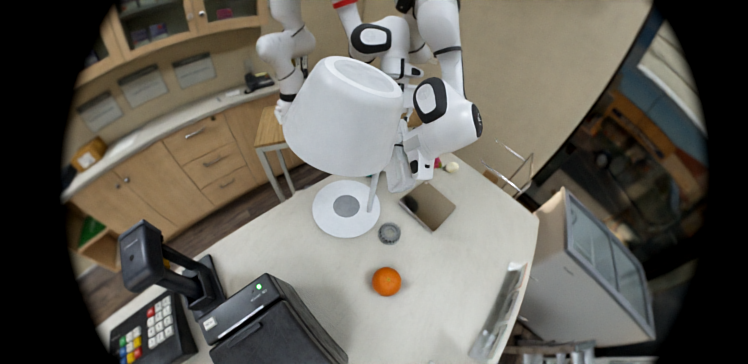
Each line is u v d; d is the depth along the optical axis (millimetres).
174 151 677
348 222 428
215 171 994
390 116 209
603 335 429
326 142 199
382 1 1162
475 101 1170
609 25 325
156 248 144
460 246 447
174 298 189
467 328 301
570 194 855
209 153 893
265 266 326
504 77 933
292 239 384
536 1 532
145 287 106
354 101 175
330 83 168
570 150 1790
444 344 276
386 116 203
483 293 361
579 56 538
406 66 434
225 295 253
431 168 414
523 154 1087
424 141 363
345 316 296
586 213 783
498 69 933
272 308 178
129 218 513
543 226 882
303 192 482
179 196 820
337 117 183
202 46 659
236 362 116
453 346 273
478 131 303
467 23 887
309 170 1734
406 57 426
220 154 967
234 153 1056
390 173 468
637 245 806
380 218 470
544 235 810
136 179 510
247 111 965
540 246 780
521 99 926
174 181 749
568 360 551
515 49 786
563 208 773
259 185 1491
